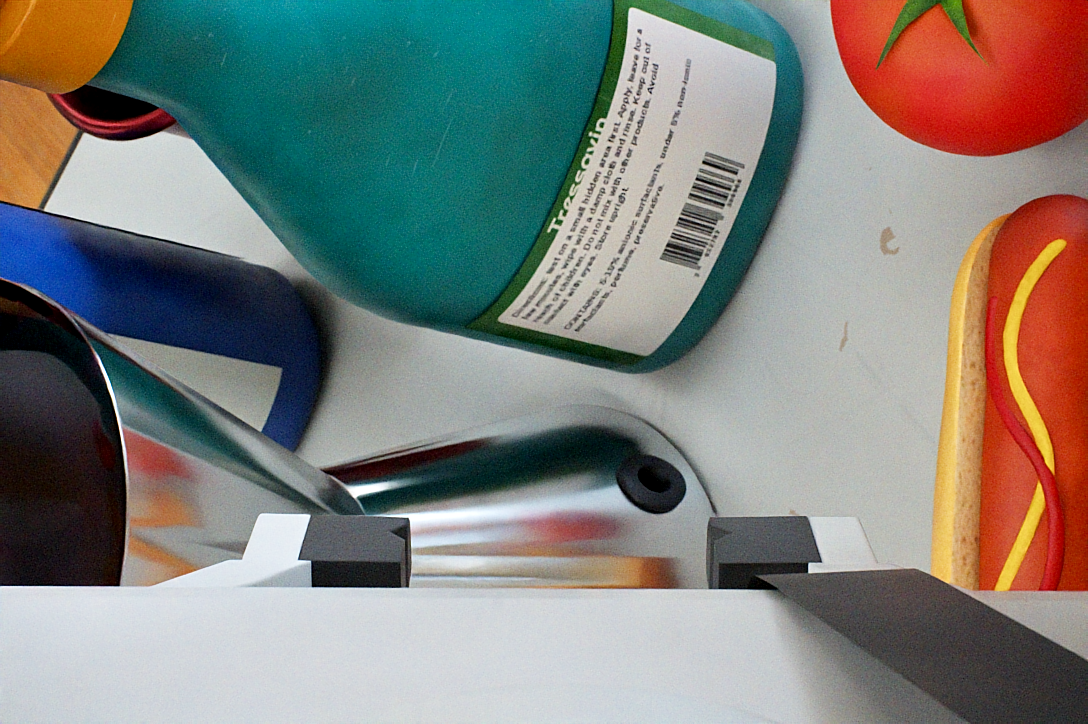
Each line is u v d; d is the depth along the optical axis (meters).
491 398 0.571
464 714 0.135
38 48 0.405
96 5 0.406
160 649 0.181
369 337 0.602
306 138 0.444
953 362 0.452
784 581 0.194
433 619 0.187
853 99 0.515
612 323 0.507
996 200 0.488
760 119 0.508
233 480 0.435
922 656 0.165
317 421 0.610
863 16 0.460
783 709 0.171
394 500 0.486
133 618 0.187
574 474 0.511
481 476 0.501
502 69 0.459
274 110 0.438
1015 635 0.171
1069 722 0.146
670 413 0.535
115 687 0.174
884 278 0.503
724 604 0.190
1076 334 0.439
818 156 0.519
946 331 0.491
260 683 0.175
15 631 0.184
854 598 0.186
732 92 0.501
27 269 0.545
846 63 0.467
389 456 0.502
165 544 0.412
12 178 2.251
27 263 0.546
